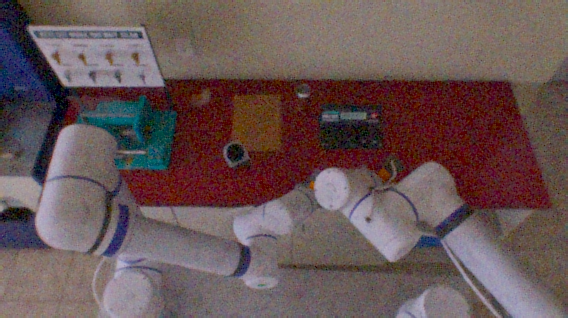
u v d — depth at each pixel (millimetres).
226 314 1654
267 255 1304
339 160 1803
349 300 1680
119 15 1733
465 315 1378
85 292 2411
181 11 1713
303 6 1687
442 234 1012
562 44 1841
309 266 2484
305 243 2115
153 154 1748
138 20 1753
